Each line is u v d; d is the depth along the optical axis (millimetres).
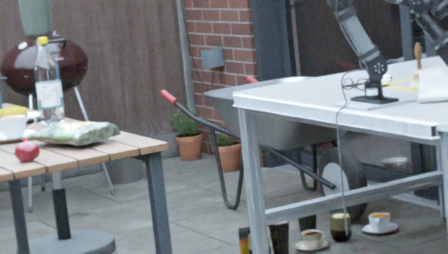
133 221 5649
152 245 5168
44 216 5959
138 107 7055
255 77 6515
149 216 5718
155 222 3461
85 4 6834
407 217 5190
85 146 3490
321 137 5324
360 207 5079
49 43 5984
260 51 6459
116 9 6931
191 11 7059
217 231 5292
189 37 7142
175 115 7072
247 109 4466
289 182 6155
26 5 4927
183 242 5164
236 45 6634
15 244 5444
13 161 3357
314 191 5889
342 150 5129
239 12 6537
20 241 4729
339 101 4007
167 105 7148
